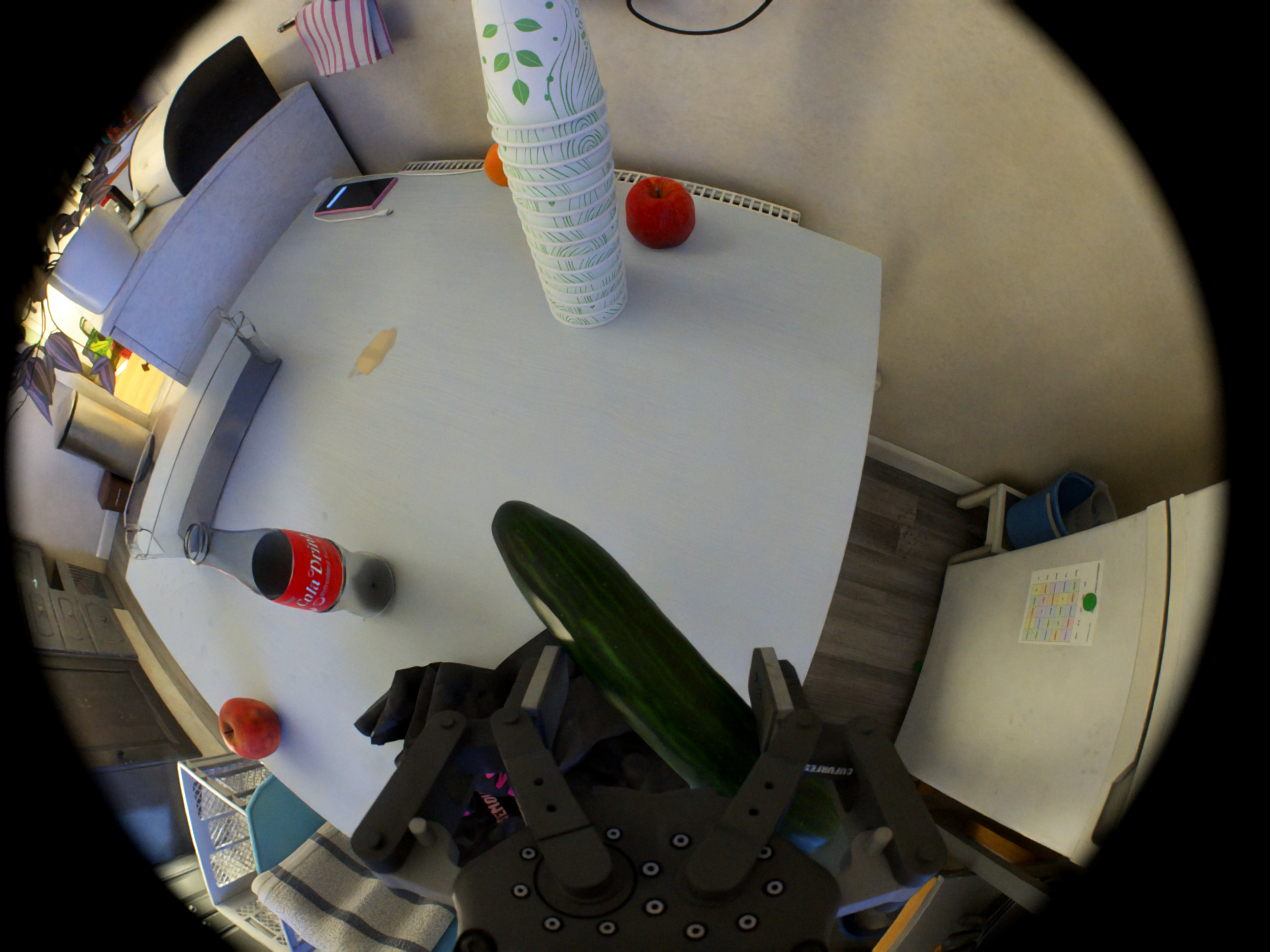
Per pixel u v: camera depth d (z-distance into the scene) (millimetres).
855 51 270
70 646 577
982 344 576
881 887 52
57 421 785
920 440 946
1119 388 411
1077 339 416
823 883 55
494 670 306
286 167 517
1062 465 689
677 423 386
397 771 88
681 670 140
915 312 608
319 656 344
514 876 63
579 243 310
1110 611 342
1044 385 549
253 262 557
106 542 1216
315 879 238
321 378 438
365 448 404
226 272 507
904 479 1087
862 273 424
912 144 347
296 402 432
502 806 281
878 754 87
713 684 141
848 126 374
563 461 383
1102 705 282
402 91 491
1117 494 614
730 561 348
